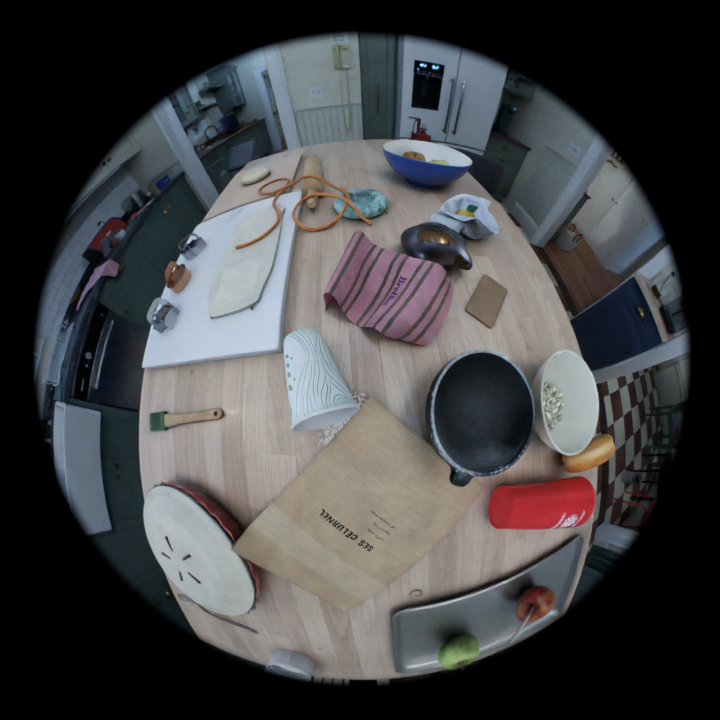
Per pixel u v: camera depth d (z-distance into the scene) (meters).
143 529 0.528
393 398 0.257
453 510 0.203
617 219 0.952
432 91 0.660
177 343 0.276
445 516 0.201
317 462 0.230
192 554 0.127
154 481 0.215
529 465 0.213
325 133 1.028
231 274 0.305
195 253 0.341
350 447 0.236
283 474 0.230
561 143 0.580
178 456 0.233
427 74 0.475
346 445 0.237
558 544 0.153
